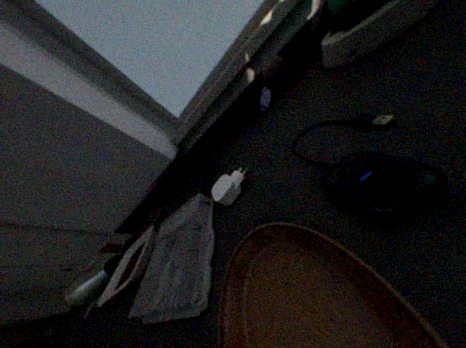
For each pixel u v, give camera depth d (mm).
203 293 139
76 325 453
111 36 320
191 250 173
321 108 185
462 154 73
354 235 87
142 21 313
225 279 114
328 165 118
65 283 834
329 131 152
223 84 329
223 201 197
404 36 151
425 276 61
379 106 125
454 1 129
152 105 436
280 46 309
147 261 307
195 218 210
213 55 385
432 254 63
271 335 85
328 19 277
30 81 201
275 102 321
